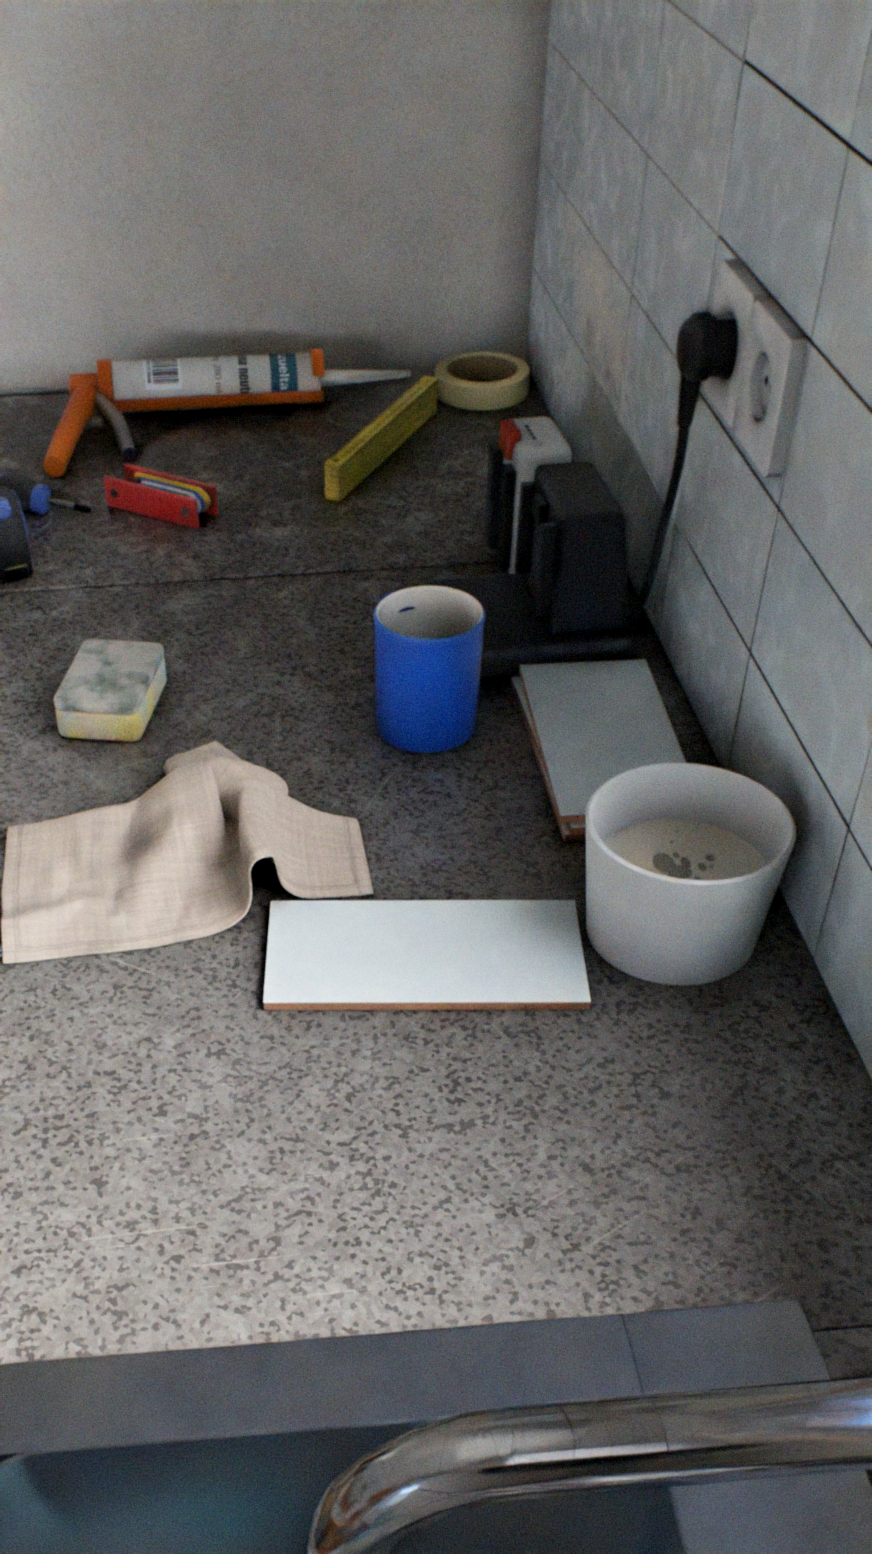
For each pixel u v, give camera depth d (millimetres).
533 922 969
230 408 1595
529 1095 870
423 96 1516
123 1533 767
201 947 970
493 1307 765
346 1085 879
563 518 1121
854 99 797
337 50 1483
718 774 949
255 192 1564
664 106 1113
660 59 1114
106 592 1312
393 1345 747
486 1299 768
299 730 1149
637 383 1235
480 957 946
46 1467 717
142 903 996
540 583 1161
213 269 1612
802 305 886
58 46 1463
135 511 1419
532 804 1073
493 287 1648
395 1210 811
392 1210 811
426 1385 730
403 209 1587
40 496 1404
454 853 1035
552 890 1003
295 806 1037
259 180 1557
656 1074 879
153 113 1508
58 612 1289
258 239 1596
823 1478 690
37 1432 717
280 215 1581
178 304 1634
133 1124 861
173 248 1595
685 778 958
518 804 1074
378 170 1559
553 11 1421
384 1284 776
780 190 906
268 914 993
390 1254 790
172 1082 884
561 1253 788
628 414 1268
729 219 996
